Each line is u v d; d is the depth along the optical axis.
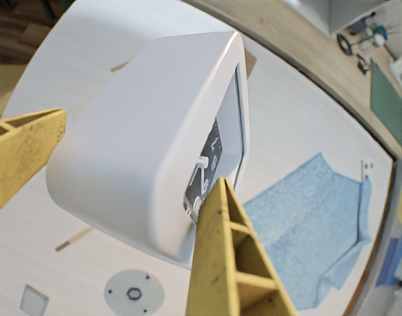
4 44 0.921
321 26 0.603
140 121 0.060
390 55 0.802
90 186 0.052
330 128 0.563
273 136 0.499
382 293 0.662
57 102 0.364
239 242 0.054
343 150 0.579
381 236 0.712
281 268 0.485
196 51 0.081
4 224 0.321
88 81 0.383
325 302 0.562
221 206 0.057
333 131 0.566
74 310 0.355
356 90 0.647
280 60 0.517
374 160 0.639
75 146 0.061
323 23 0.608
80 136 0.063
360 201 0.585
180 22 0.440
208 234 0.057
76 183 0.054
